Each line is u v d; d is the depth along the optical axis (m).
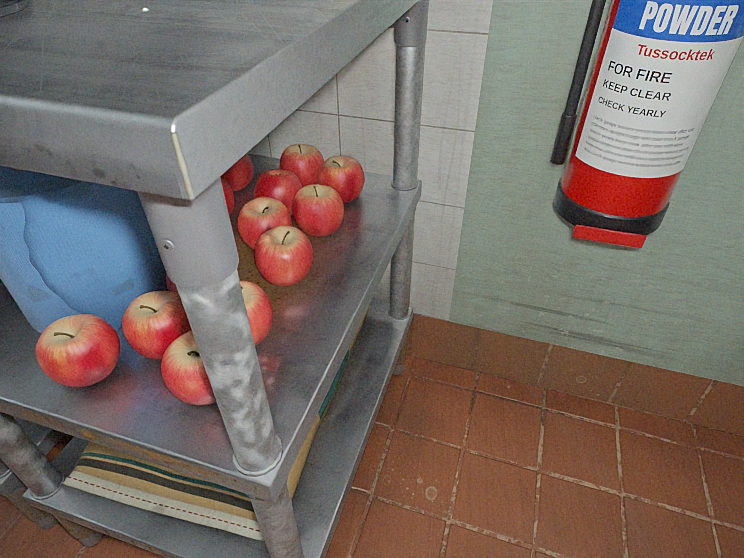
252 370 0.387
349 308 0.638
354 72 0.841
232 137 0.253
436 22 0.752
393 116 0.867
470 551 0.900
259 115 0.274
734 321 0.907
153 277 0.622
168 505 0.730
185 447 0.489
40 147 0.241
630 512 0.952
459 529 0.930
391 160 0.923
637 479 1.001
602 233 0.683
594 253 0.910
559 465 1.026
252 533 0.690
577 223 0.707
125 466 0.735
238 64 0.265
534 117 0.793
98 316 0.588
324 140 0.941
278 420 0.511
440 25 0.753
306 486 0.788
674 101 0.568
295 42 0.298
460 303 1.090
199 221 0.285
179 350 0.501
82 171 0.241
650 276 0.904
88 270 0.549
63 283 0.547
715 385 1.010
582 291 0.970
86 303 0.572
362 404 0.905
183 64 0.263
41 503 0.775
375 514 0.952
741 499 0.970
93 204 0.518
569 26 0.702
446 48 0.771
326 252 0.730
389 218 0.797
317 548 0.717
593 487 0.991
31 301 0.561
